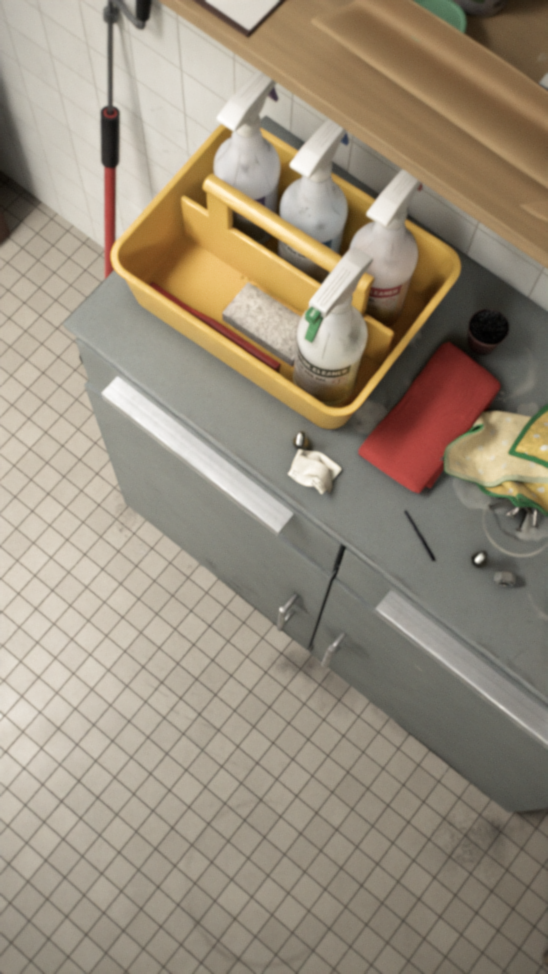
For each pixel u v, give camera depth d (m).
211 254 1.571
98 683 2.278
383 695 2.062
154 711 2.262
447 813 2.205
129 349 1.528
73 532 2.379
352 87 1.069
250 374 1.481
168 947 2.123
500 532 1.452
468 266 1.574
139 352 1.527
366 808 2.206
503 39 1.089
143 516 2.301
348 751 2.241
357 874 2.167
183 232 1.577
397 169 1.532
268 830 2.192
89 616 2.322
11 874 2.161
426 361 1.527
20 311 2.542
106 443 1.971
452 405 1.480
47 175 2.472
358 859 2.176
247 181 1.423
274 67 1.076
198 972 2.109
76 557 2.361
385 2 1.049
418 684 1.792
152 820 2.195
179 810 2.202
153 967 2.111
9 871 2.163
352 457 1.482
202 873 2.165
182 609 2.328
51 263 2.581
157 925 2.135
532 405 1.508
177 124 1.866
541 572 1.435
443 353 1.499
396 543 1.445
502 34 1.091
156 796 2.210
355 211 1.511
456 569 1.435
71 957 2.115
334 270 1.242
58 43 1.929
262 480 1.476
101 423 1.868
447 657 1.443
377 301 1.447
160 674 2.285
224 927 2.135
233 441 1.487
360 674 2.054
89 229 2.562
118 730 2.249
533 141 0.995
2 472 2.419
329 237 1.427
